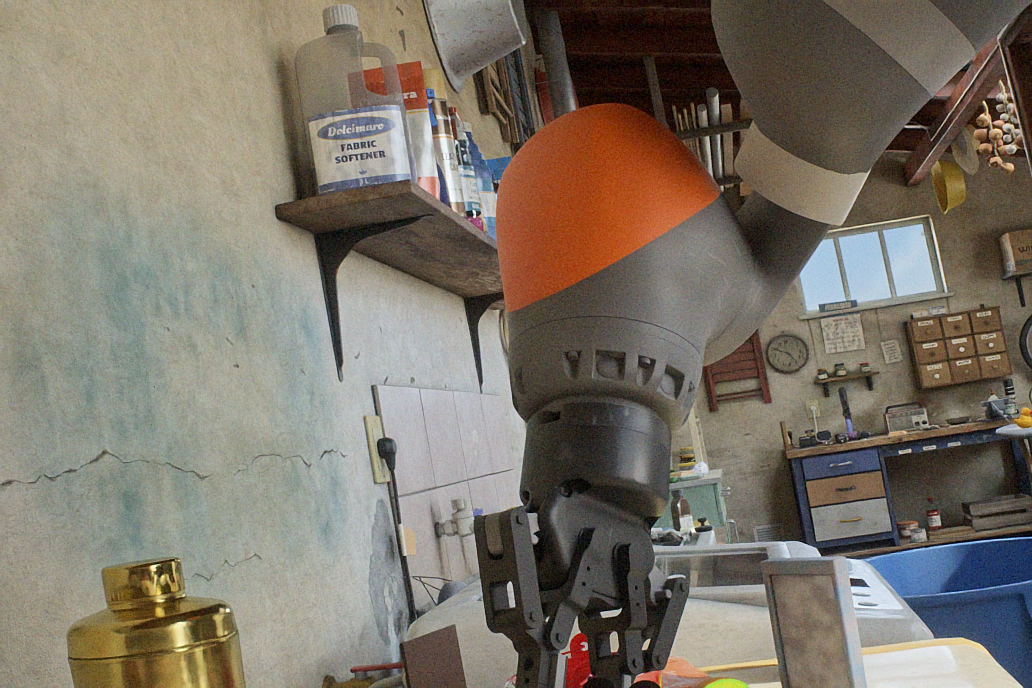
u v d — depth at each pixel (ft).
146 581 2.117
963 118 18.048
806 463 21.756
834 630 2.805
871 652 3.463
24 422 3.116
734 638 3.905
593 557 1.802
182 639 2.051
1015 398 22.218
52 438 3.237
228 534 4.239
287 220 5.430
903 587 8.047
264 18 5.687
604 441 1.857
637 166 2.034
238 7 5.351
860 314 23.584
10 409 3.063
